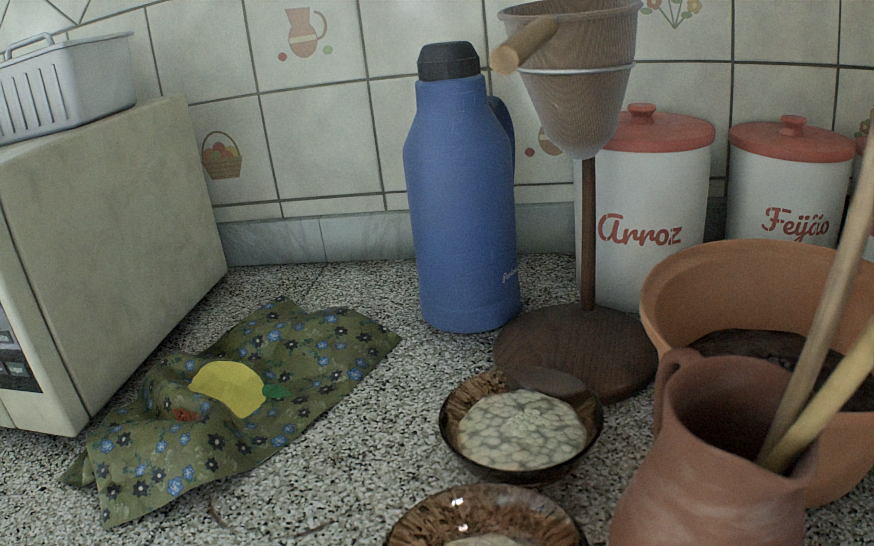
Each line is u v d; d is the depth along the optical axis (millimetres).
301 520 399
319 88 736
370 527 390
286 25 700
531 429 414
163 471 420
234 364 566
